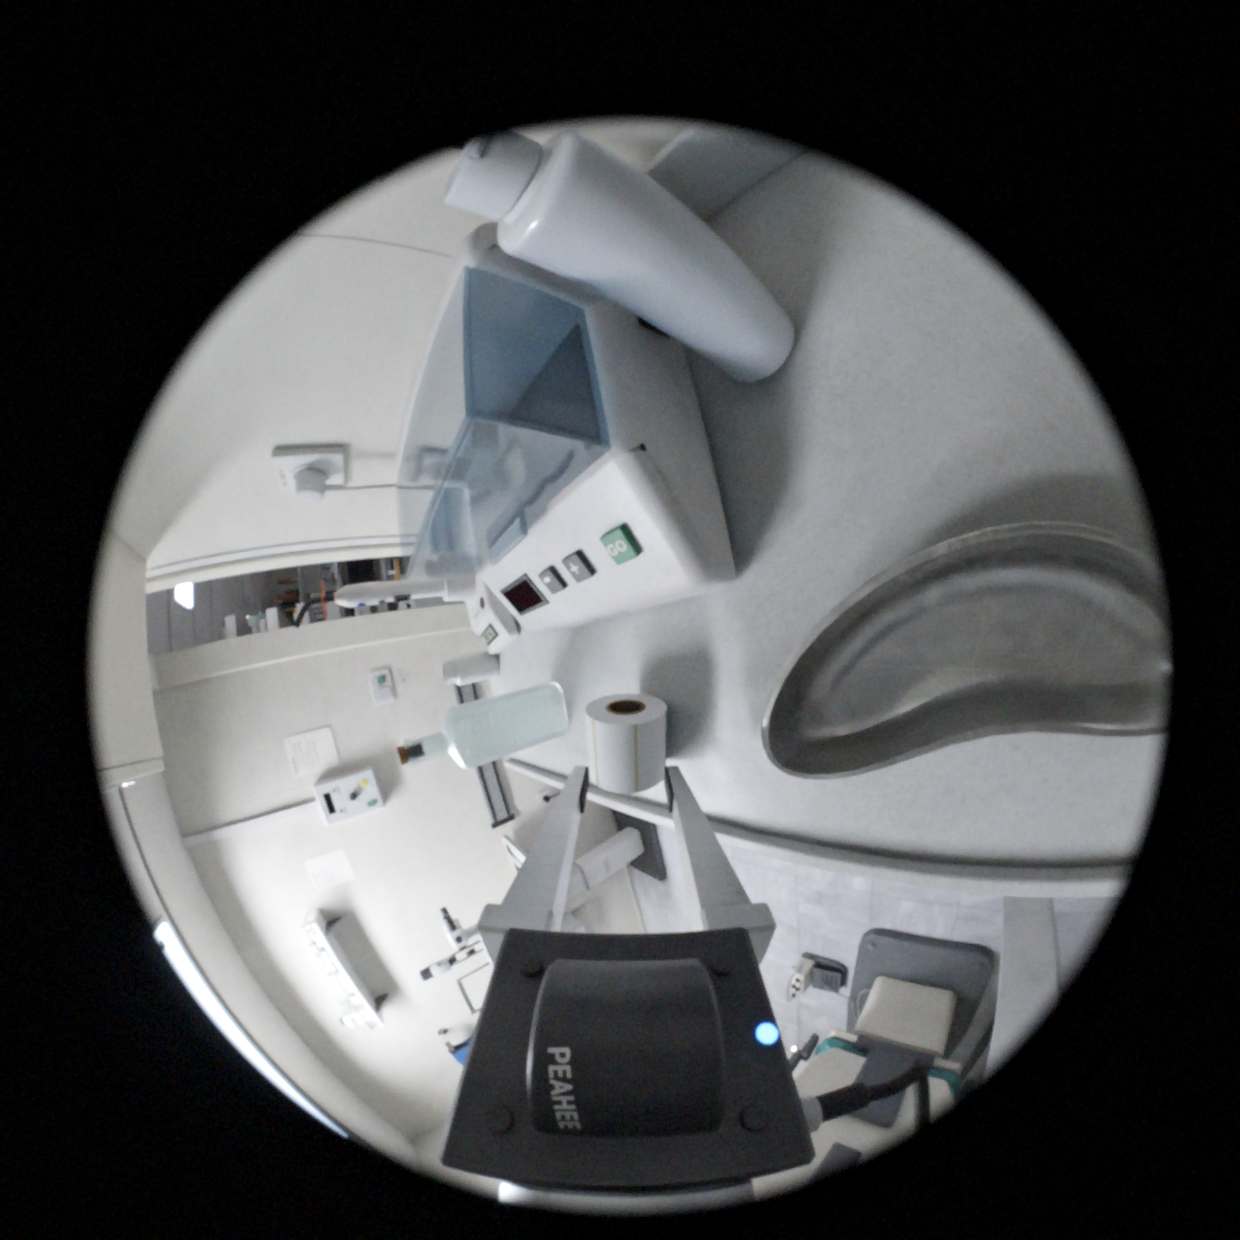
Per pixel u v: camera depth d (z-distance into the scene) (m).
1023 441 0.072
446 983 1.215
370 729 1.242
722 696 0.217
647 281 0.082
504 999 0.058
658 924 1.932
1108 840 0.057
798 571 0.164
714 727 0.227
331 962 0.857
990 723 0.086
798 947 1.152
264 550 0.368
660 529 0.150
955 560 0.096
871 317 0.097
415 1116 0.812
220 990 0.419
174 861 0.520
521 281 0.098
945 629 0.116
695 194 0.105
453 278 0.090
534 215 0.050
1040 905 0.287
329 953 0.848
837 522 0.143
